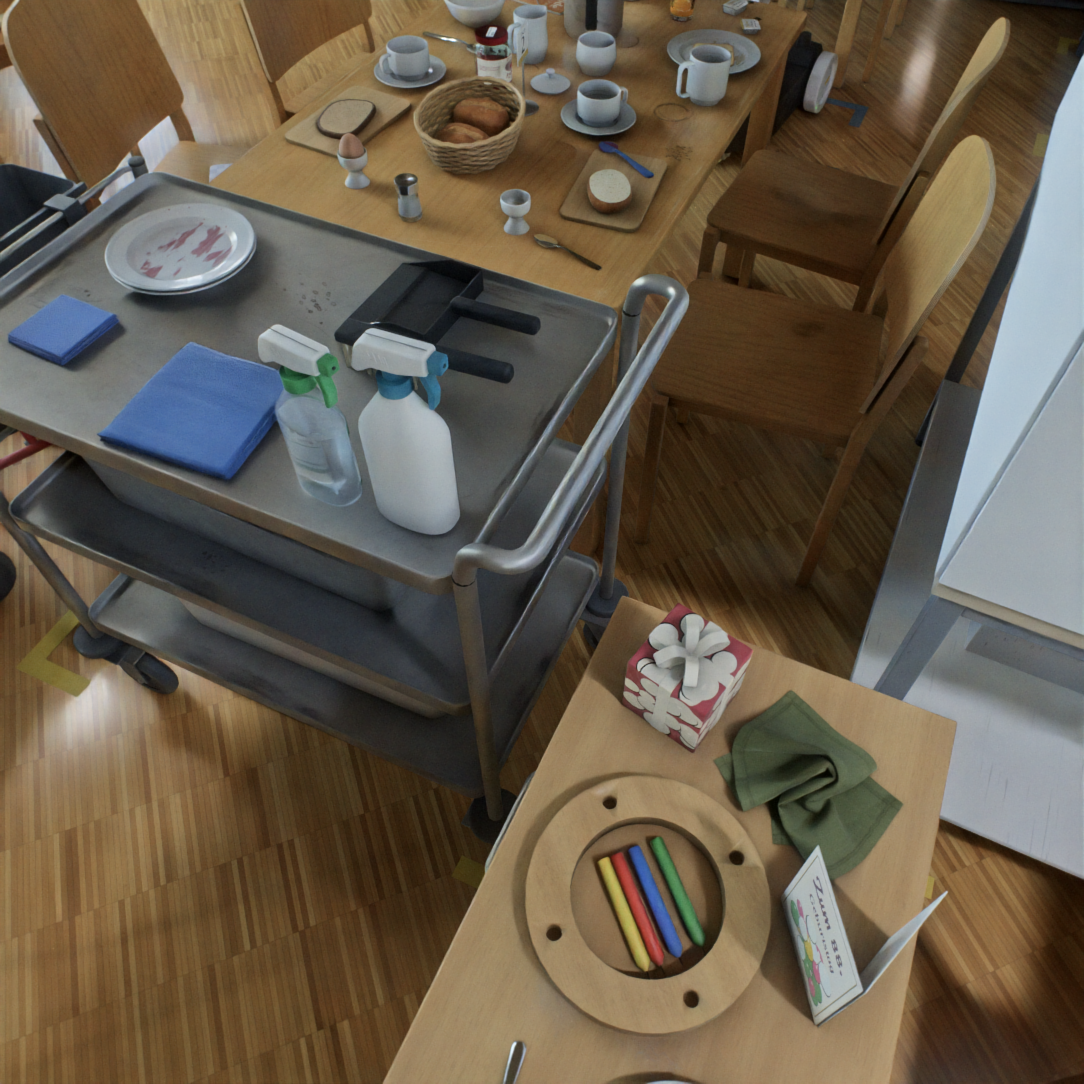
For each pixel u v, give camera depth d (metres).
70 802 1.670
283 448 1.080
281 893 1.581
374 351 0.827
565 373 1.172
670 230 1.591
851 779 0.877
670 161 1.712
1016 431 0.842
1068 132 1.344
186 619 1.619
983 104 3.365
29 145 3.030
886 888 0.842
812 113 3.292
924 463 1.939
